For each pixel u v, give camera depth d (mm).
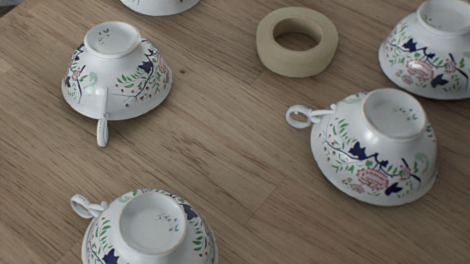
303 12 619
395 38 577
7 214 527
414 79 560
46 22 667
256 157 544
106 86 556
